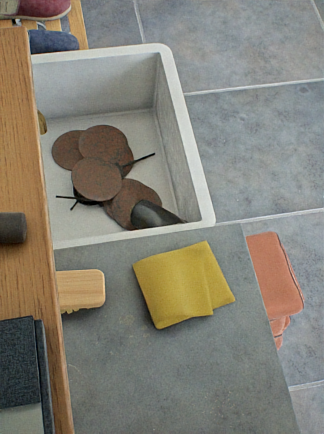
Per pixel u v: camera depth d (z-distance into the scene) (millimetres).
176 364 977
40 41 1637
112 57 1377
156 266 1019
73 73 1398
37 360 412
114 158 1467
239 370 979
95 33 2515
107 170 1440
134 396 947
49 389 407
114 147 1482
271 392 965
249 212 2144
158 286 999
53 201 1416
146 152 1502
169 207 1430
